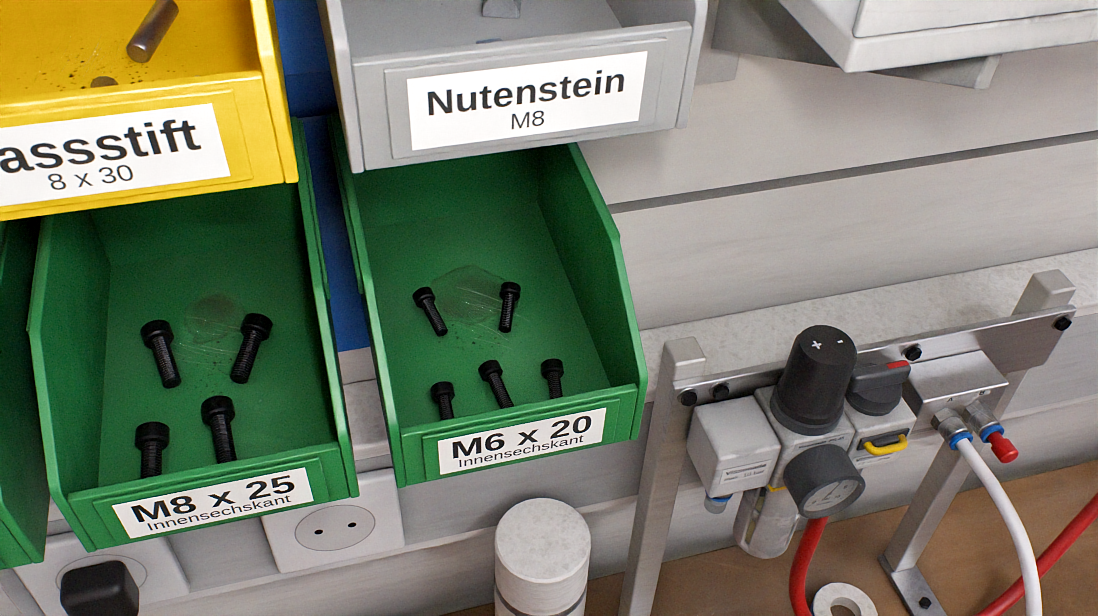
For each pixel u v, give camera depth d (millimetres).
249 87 245
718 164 555
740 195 578
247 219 463
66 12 321
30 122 235
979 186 631
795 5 292
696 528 855
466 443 372
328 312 376
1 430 338
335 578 754
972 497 895
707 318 651
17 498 342
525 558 608
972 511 884
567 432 386
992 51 281
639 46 266
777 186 584
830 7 277
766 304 658
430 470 380
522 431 377
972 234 665
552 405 374
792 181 588
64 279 380
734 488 554
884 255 655
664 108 287
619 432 400
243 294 452
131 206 440
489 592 836
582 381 423
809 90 534
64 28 314
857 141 572
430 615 836
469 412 409
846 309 659
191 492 348
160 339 418
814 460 533
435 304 452
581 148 520
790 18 408
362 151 270
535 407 372
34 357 337
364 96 256
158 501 347
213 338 432
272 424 401
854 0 281
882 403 542
